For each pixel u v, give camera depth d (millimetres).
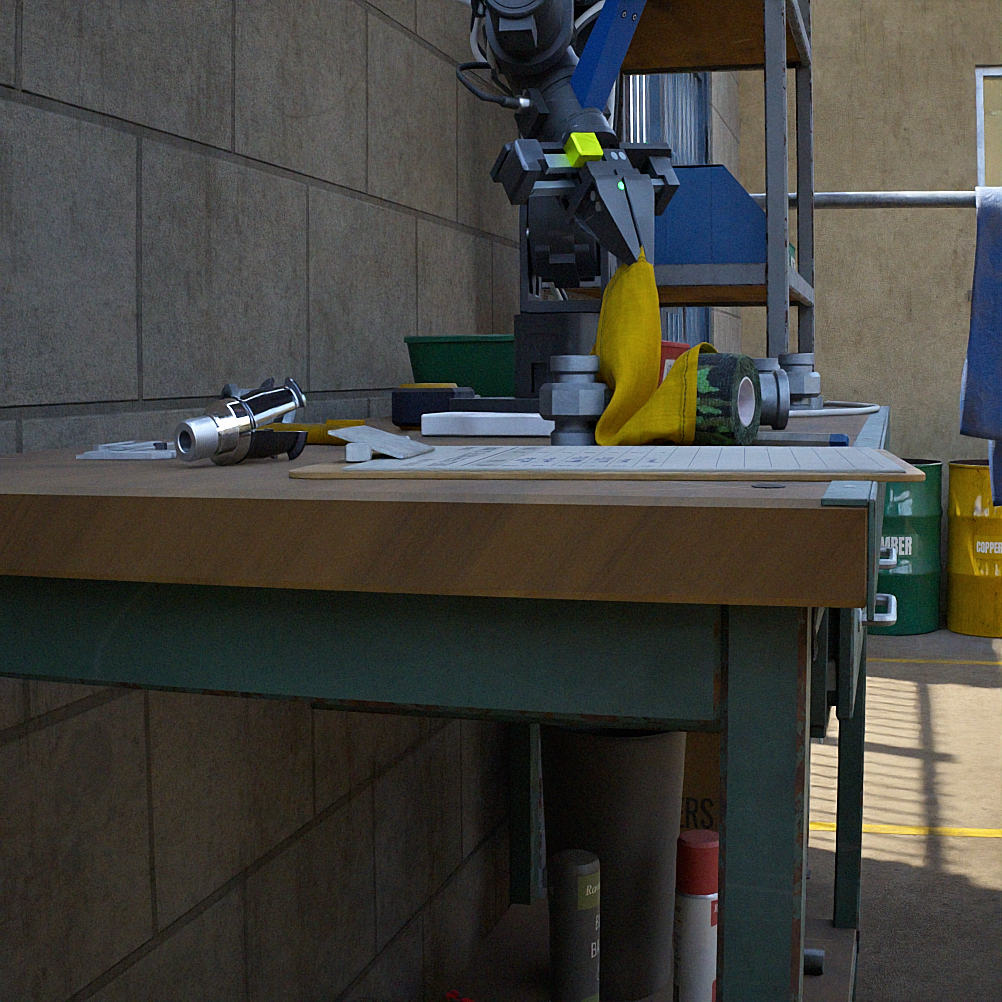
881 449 891
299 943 1728
